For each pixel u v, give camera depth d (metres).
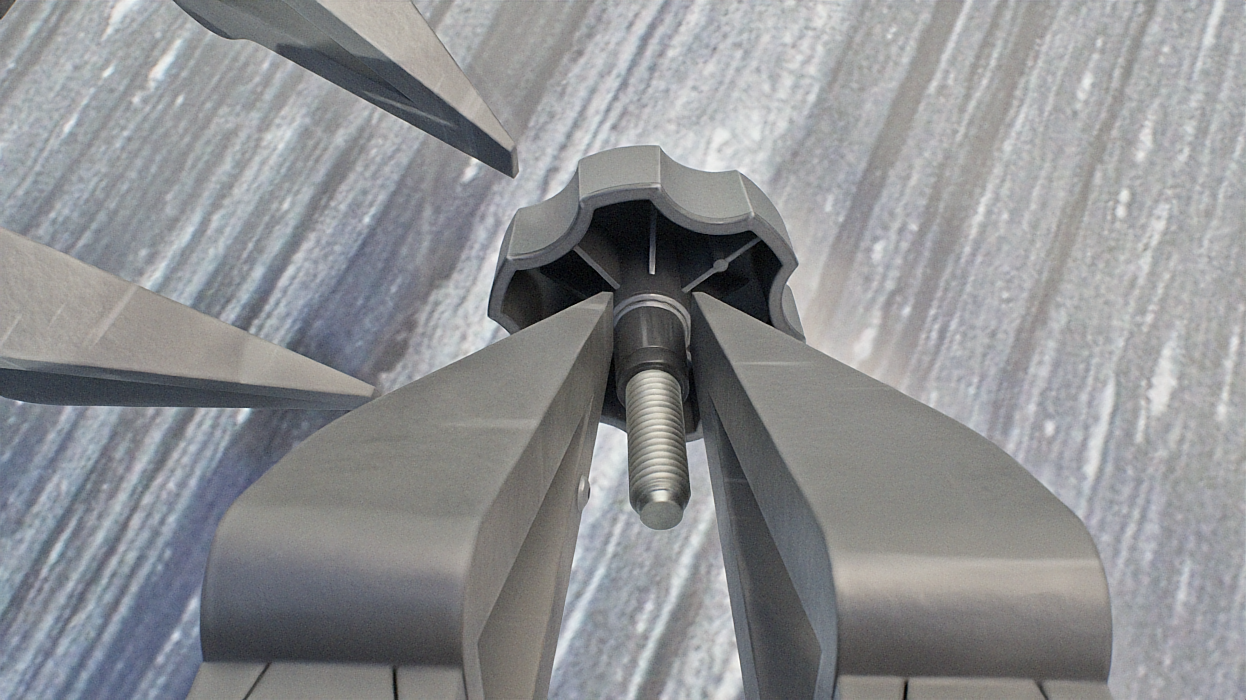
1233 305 0.290
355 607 0.072
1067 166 0.305
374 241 0.308
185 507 0.285
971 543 0.072
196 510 0.285
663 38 0.325
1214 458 0.277
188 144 0.321
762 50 0.322
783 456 0.087
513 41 0.327
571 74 0.322
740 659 0.115
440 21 0.330
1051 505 0.076
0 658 0.275
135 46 0.333
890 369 0.289
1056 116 0.310
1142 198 0.301
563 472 0.123
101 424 0.294
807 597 0.080
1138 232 0.298
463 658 0.073
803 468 0.084
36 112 0.327
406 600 0.072
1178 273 0.293
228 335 0.132
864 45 0.321
